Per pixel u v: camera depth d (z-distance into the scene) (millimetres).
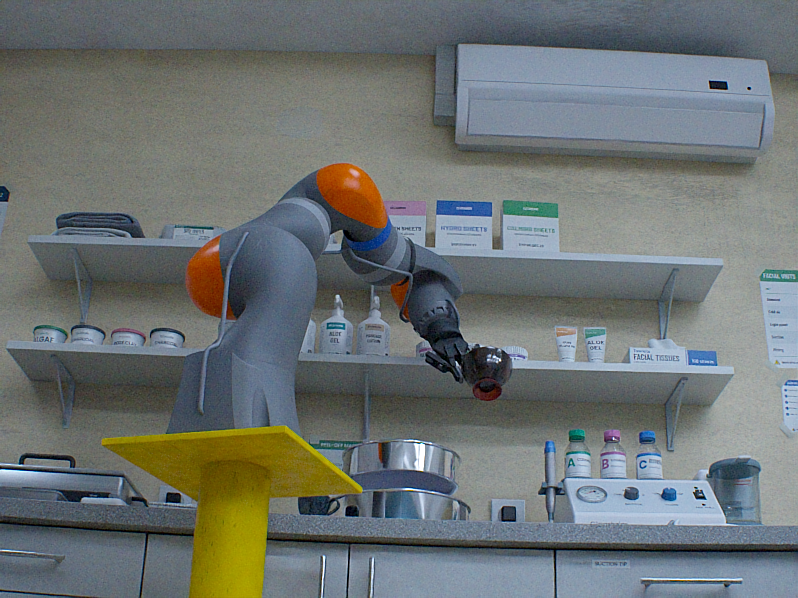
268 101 3278
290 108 3267
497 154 3204
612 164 3195
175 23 3252
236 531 1754
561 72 3085
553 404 2868
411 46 3325
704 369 2682
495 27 3232
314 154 3197
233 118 3250
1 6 3181
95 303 2979
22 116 3251
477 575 2118
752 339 2955
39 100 3277
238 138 3219
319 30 3270
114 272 2957
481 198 3138
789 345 2947
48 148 3200
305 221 2149
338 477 1866
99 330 2792
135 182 3150
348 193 2321
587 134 3088
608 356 2929
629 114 3060
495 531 2116
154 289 3000
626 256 2818
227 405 1757
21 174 3160
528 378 2734
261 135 3224
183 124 3240
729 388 2891
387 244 2453
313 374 2756
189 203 3120
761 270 3047
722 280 3033
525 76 3077
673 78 3084
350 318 2969
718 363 2923
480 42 3297
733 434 2835
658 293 2963
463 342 2526
